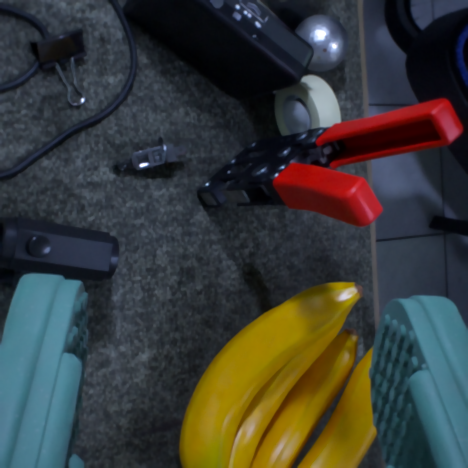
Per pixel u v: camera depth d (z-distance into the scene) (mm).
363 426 533
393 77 1669
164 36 504
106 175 502
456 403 107
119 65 504
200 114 536
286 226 576
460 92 1004
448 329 122
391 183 1673
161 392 526
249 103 556
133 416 516
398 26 1500
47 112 480
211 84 540
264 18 463
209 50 493
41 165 479
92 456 502
